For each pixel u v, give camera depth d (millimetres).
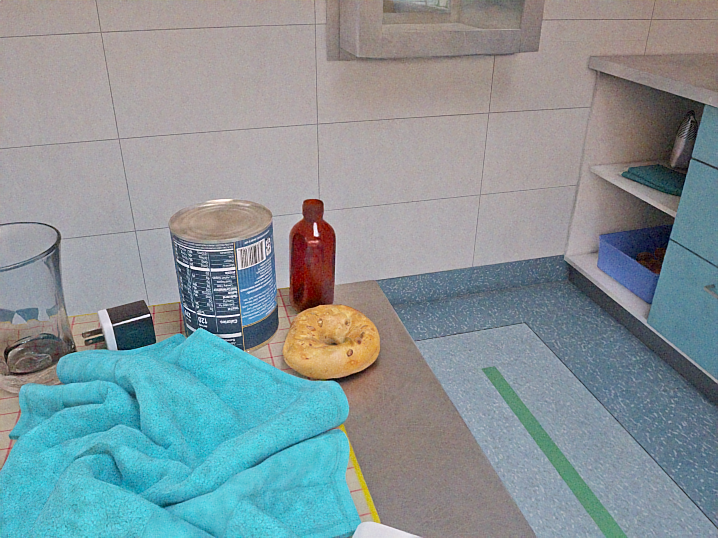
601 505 1469
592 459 1605
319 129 1902
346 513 374
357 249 2144
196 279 492
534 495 1499
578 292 2391
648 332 2051
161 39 1656
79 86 1652
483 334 2130
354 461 419
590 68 2066
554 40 1981
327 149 1941
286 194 1973
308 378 500
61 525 326
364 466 417
